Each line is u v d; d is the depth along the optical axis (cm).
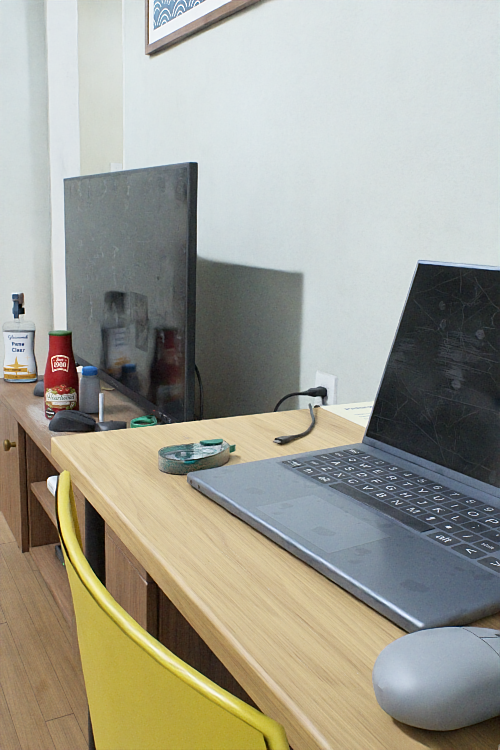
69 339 171.2
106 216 177.4
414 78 112.7
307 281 143.1
